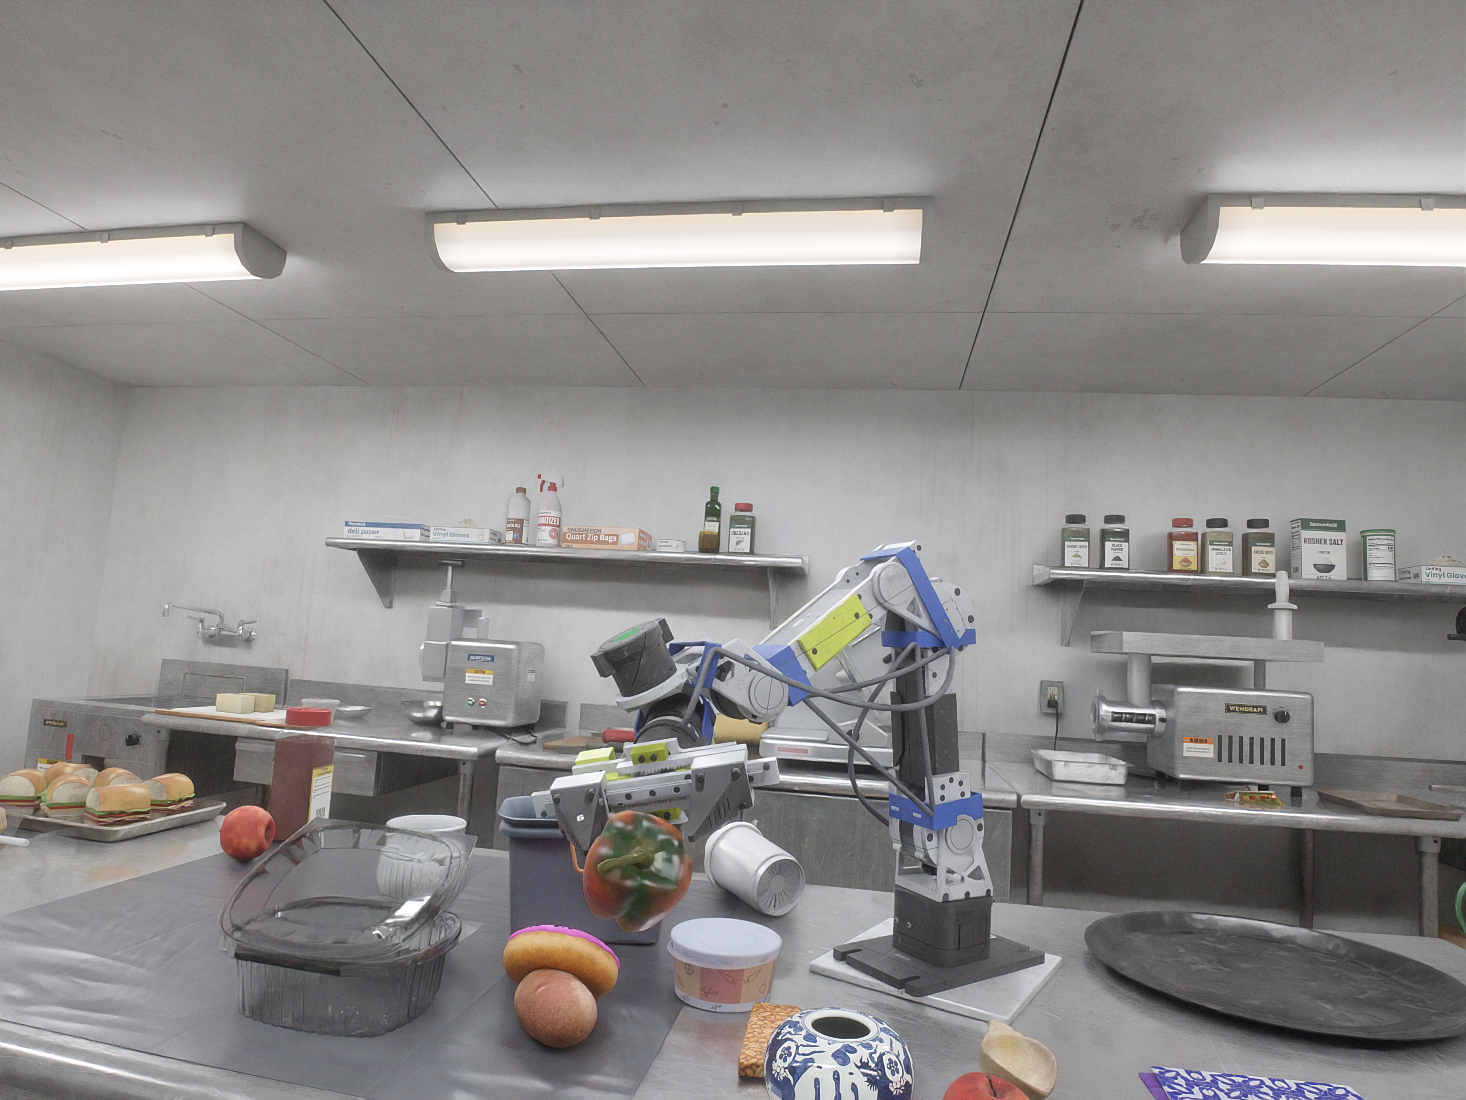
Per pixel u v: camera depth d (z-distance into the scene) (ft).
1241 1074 2.270
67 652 11.628
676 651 2.775
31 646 11.085
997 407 10.321
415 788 10.947
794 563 9.511
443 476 11.419
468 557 11.108
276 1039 2.153
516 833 2.971
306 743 4.165
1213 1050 2.418
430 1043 2.207
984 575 10.105
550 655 10.865
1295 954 3.283
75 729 9.631
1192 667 9.596
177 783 4.406
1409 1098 2.140
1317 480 9.611
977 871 7.434
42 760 9.657
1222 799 7.577
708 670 2.531
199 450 12.122
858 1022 2.125
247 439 12.007
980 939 2.939
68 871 3.382
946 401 10.432
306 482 11.759
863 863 7.601
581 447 11.142
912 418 10.476
